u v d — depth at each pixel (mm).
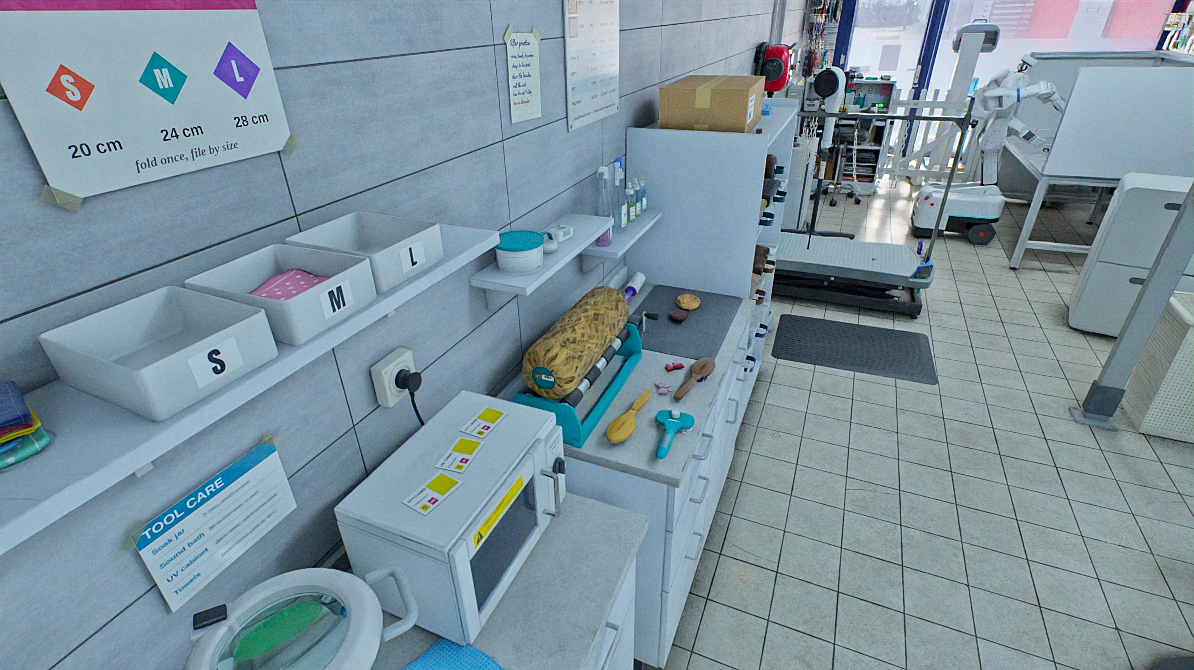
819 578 2080
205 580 841
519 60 1359
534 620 1004
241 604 552
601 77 1785
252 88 775
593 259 1881
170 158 698
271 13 791
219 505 839
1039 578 2063
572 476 1487
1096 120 3806
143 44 652
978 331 3592
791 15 5386
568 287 1852
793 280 4006
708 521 2084
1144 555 2140
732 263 2124
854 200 6020
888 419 2859
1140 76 3634
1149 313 2527
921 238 5013
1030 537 2219
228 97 748
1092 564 2110
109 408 587
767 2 4155
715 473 2025
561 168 1660
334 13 881
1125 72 3651
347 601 553
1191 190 2311
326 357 985
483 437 1068
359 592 560
